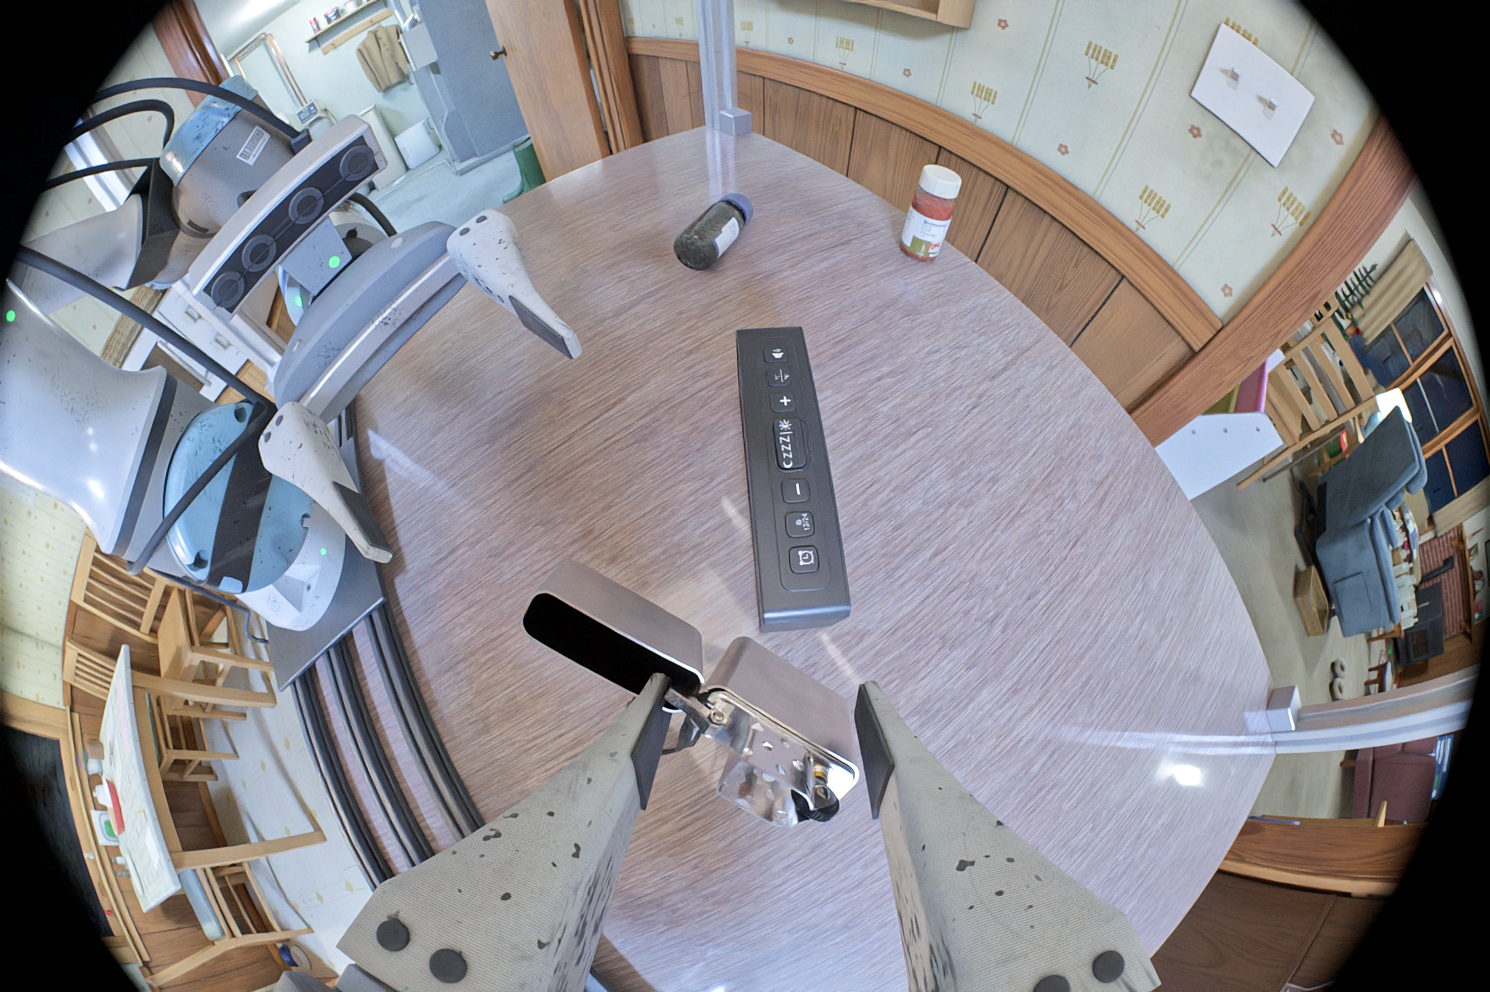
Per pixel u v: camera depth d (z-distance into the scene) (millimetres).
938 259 384
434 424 332
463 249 118
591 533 290
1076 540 273
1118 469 292
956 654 251
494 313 378
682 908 199
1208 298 255
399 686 233
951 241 567
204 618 984
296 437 96
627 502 297
